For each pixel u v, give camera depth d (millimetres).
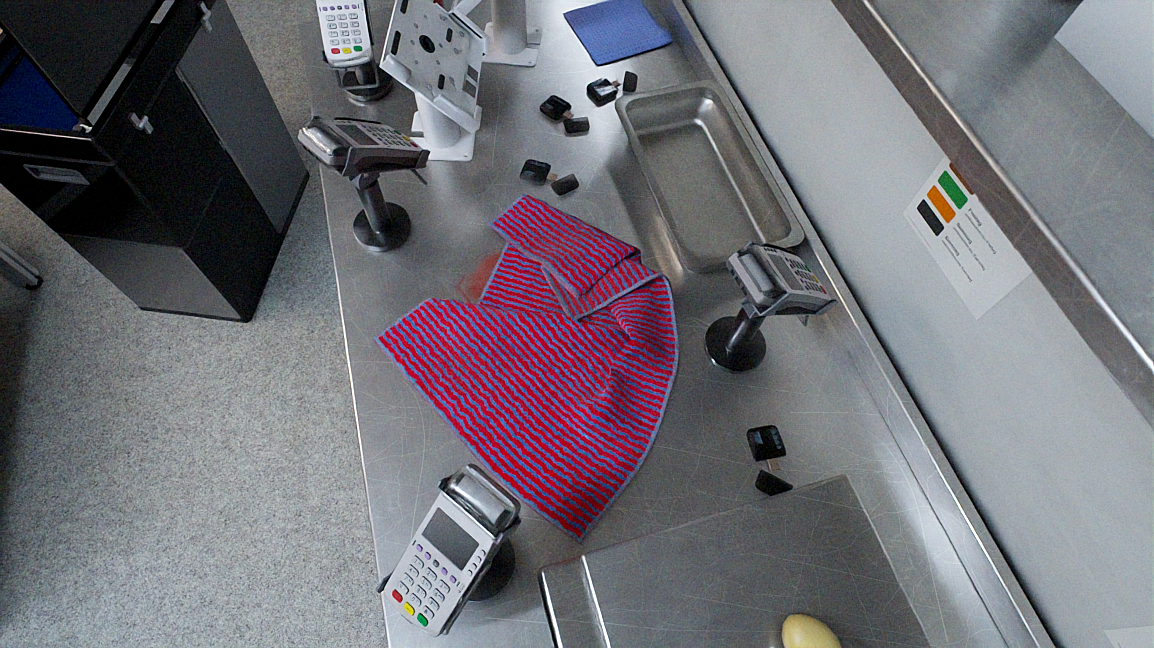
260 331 1846
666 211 904
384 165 835
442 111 876
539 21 1189
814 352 876
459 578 570
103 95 1290
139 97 1319
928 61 322
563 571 663
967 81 316
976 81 316
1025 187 285
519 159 1029
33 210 1463
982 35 333
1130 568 586
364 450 798
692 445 810
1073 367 594
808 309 770
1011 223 290
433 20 921
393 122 1061
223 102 1604
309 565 1551
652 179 931
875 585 644
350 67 969
